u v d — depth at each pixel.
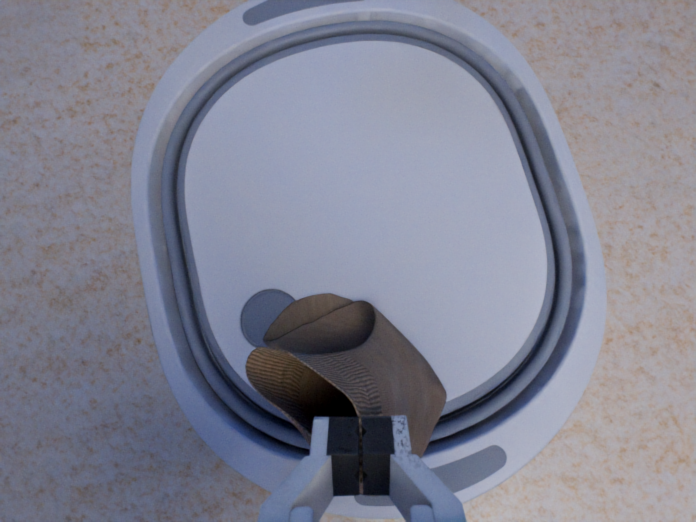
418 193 0.309
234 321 0.294
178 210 0.323
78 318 0.329
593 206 0.342
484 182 0.310
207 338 0.293
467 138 0.316
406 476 0.124
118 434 0.314
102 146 0.354
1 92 0.363
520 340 0.291
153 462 0.311
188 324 0.298
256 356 0.190
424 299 0.296
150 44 0.370
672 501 0.304
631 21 0.371
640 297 0.329
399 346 0.247
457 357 0.289
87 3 0.377
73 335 0.327
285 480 0.122
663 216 0.340
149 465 0.311
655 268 0.333
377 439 0.136
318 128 0.318
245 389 0.286
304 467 0.126
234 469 0.281
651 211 0.341
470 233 0.304
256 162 0.314
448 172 0.312
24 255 0.338
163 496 0.307
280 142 0.317
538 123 0.328
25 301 0.332
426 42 0.331
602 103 0.358
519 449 0.281
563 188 0.317
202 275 0.300
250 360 0.188
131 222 0.342
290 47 0.340
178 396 0.289
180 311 0.299
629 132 0.353
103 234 0.341
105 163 0.351
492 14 0.373
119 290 0.333
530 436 0.282
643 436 0.312
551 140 0.319
